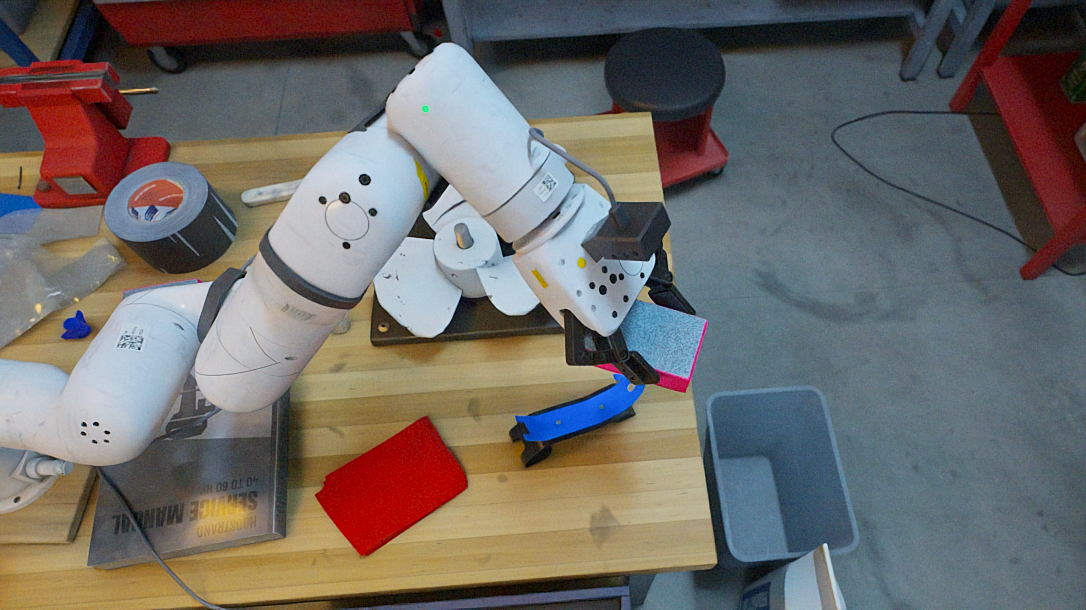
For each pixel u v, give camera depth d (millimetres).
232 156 1048
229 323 550
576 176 1026
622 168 1033
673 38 1896
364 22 2219
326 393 866
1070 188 1906
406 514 786
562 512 795
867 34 2485
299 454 829
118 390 565
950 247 2055
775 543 1657
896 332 1923
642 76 1829
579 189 504
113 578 764
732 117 2302
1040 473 1736
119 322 612
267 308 526
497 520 791
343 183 419
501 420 848
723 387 1849
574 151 1049
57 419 570
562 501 801
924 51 2261
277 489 782
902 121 2289
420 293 847
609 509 797
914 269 2019
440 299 854
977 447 1768
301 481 814
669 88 1807
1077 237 1804
